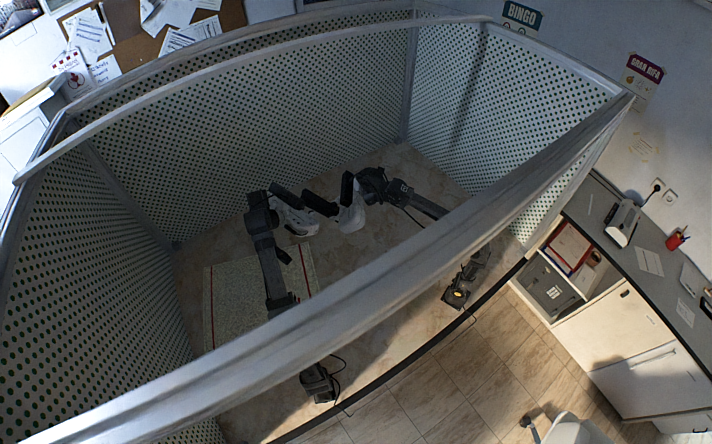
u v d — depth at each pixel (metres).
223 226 1.313
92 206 0.658
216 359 0.180
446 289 1.084
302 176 1.460
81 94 1.247
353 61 1.146
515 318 1.730
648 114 0.958
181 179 1.042
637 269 0.951
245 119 1.051
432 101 1.334
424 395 1.464
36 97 0.876
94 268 0.559
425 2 1.013
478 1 1.542
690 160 0.821
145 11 1.193
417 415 1.390
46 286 0.353
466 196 1.405
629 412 1.056
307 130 1.275
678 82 0.740
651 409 0.900
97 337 0.450
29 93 0.865
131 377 0.496
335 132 1.383
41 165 0.357
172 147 0.930
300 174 1.441
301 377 0.750
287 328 0.198
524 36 0.731
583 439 0.728
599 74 0.577
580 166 0.768
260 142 1.169
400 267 0.239
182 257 1.198
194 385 0.173
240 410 0.800
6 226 0.265
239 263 1.177
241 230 1.296
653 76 0.847
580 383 1.370
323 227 1.300
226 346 0.187
